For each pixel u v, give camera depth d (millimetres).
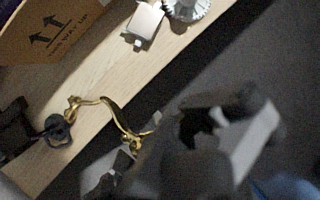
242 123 53
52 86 279
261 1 1104
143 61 282
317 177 1567
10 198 302
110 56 276
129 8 261
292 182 1524
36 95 280
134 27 242
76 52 271
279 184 1505
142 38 258
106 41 271
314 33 1178
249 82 54
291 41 1184
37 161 309
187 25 273
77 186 530
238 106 51
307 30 1169
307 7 1124
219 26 1134
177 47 280
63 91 283
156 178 53
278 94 1274
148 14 239
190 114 95
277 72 1233
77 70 277
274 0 1104
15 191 328
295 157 1443
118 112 154
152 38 249
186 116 96
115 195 71
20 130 273
